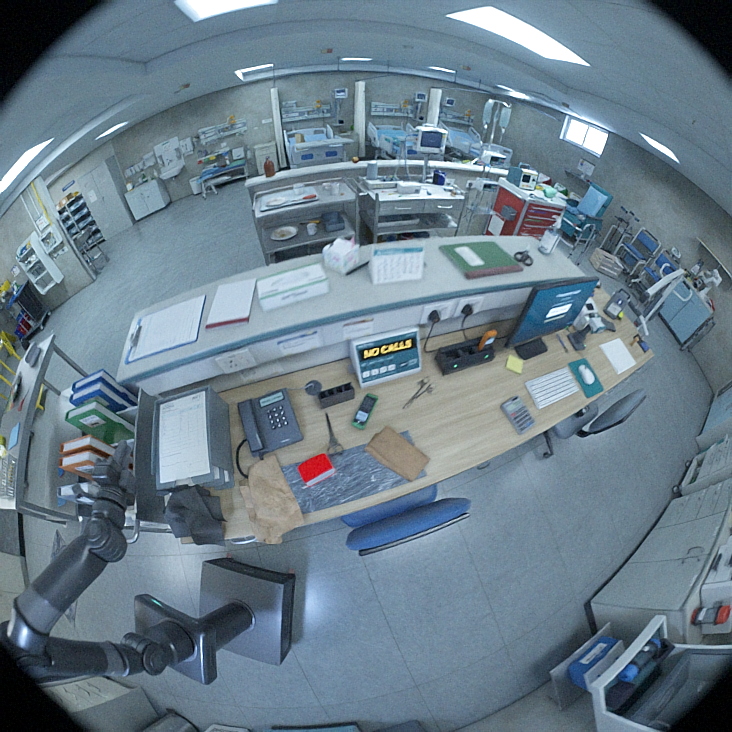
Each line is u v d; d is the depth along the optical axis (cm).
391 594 113.6
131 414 78.3
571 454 158.2
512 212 216.1
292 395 97.0
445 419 94.1
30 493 88.9
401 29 94.7
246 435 80.1
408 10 60.8
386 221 208.6
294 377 101.2
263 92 307.7
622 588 78.2
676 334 239.9
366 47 142.4
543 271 93.9
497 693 66.5
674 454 149.2
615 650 41.1
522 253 98.0
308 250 224.9
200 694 51.5
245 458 83.0
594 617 82.1
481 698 65.9
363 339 91.3
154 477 74.3
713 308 171.1
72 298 252.4
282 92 323.1
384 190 183.9
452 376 104.1
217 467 73.2
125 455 37.9
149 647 23.7
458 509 65.6
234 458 82.6
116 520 26.3
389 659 89.4
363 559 124.8
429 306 86.9
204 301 76.1
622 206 271.6
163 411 74.5
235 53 95.1
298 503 76.2
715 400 165.7
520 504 141.3
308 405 95.2
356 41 119.8
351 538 64.4
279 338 77.1
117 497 28.5
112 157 241.5
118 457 34.6
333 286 80.2
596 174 303.9
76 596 11.1
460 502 67.8
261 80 280.3
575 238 363.8
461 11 49.9
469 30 79.9
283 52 130.5
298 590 111.9
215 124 327.5
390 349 95.0
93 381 65.3
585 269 302.3
